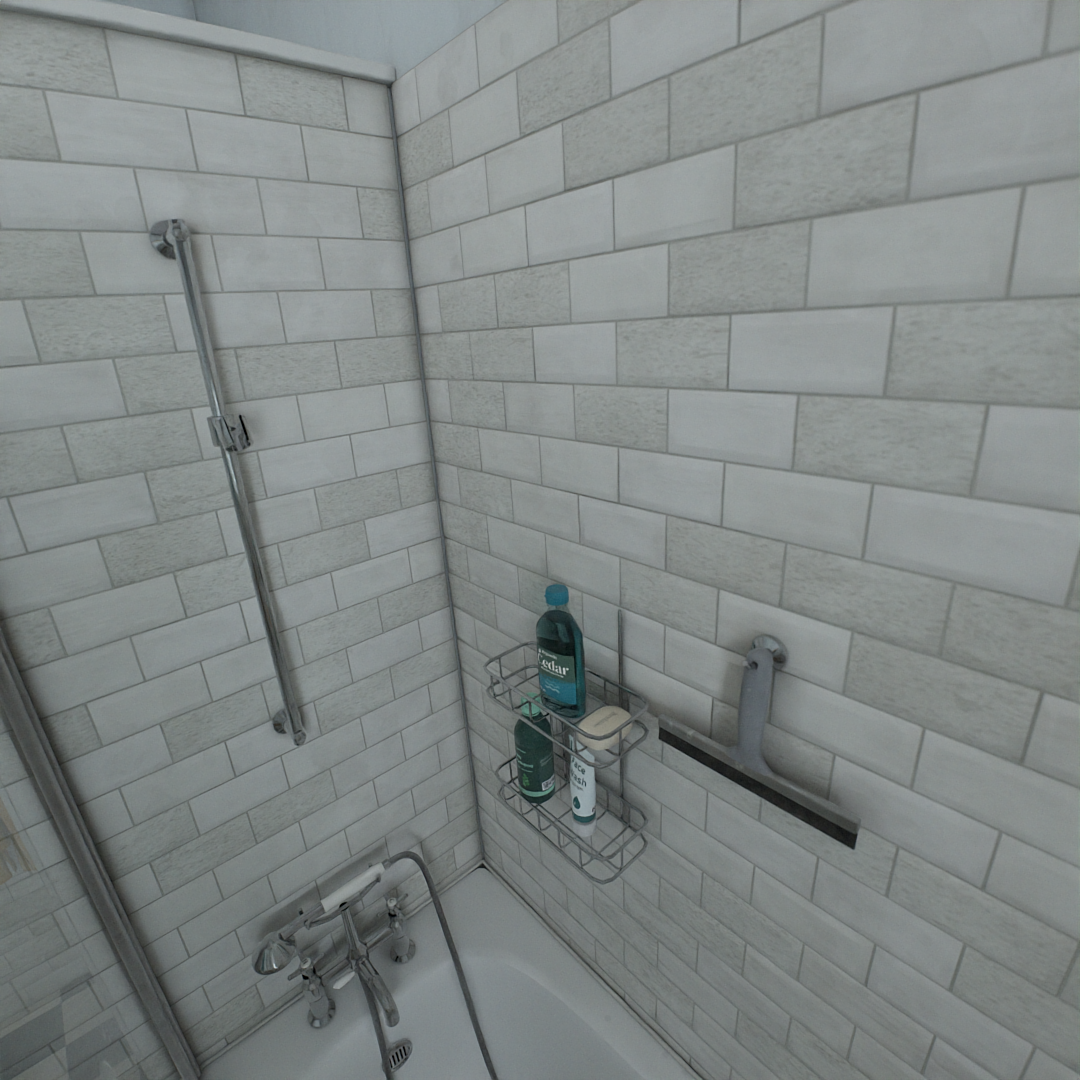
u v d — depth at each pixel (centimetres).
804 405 53.5
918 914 58.0
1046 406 40.4
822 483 54.1
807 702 61.4
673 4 52.0
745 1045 84.3
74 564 73.9
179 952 94.0
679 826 82.4
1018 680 46.1
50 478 70.4
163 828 88.3
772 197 50.4
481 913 127.1
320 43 100.2
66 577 73.6
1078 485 40.0
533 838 117.5
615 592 79.7
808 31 44.7
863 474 51.1
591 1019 105.5
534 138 68.9
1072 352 38.4
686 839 82.0
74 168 65.7
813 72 45.4
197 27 69.2
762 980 77.9
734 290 55.4
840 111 45.0
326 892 111.4
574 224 67.8
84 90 64.7
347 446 95.6
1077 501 40.3
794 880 69.1
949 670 49.9
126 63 66.4
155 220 71.9
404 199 92.2
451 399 97.4
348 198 87.1
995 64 37.3
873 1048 66.5
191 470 80.9
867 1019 66.1
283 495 90.6
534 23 64.1
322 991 105.7
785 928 72.4
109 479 74.8
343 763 108.1
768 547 60.2
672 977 93.8
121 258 70.5
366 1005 109.9
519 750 92.5
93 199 67.4
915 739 53.8
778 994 76.2
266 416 86.1
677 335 61.5
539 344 77.7
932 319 44.0
